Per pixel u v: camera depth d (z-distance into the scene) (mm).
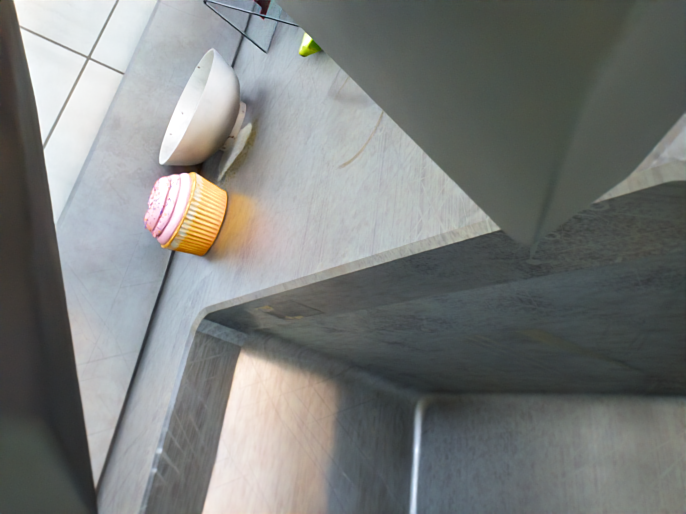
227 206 447
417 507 412
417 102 56
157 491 350
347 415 424
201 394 385
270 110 455
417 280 240
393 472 420
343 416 422
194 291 430
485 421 392
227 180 479
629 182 148
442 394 434
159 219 431
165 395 389
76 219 505
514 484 354
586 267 191
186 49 637
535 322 255
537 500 337
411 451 433
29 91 73
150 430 385
